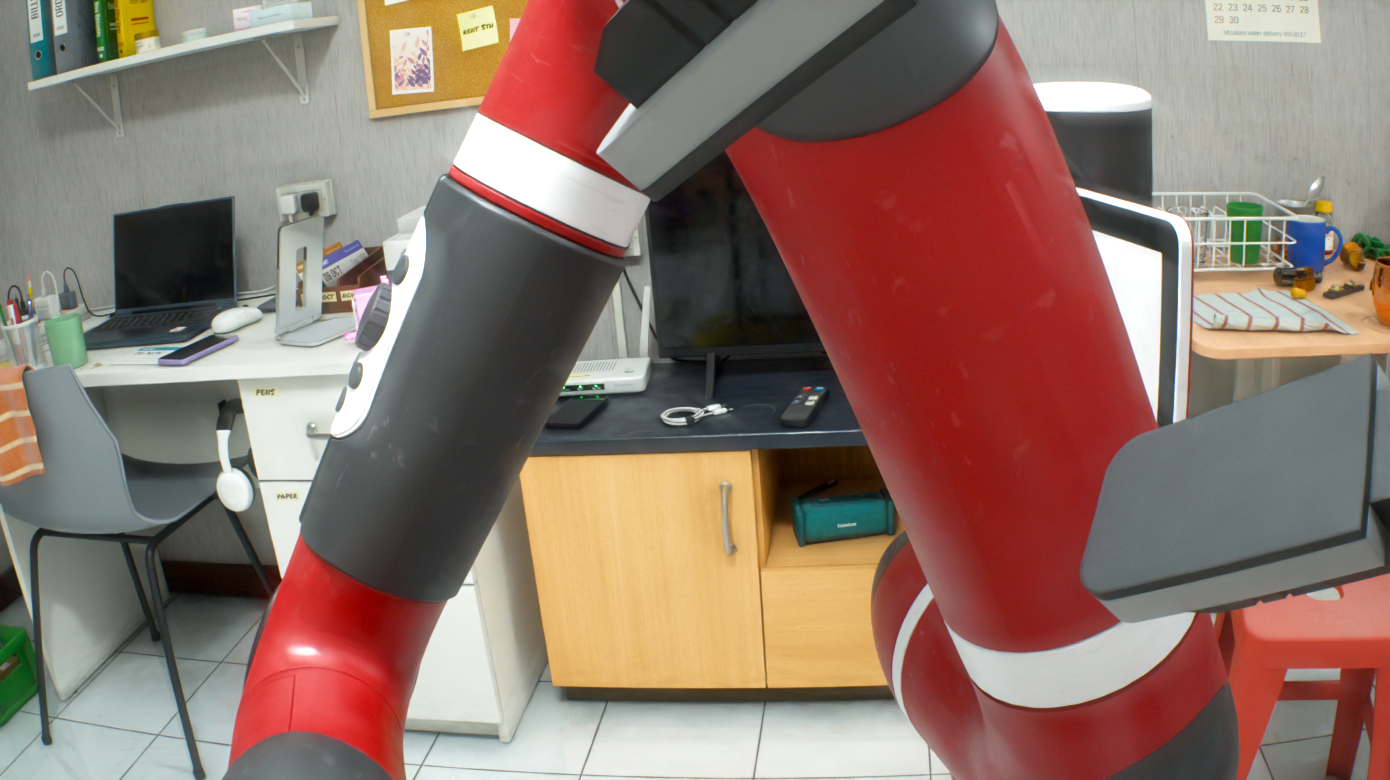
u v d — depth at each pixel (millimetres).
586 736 2034
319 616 523
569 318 496
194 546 2652
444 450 495
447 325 482
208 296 2199
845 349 368
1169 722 407
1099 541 122
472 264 477
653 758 1953
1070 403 356
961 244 338
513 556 2112
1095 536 124
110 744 2039
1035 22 1990
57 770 1940
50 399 1744
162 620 1923
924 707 564
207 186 2345
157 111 2307
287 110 2264
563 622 2043
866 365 365
